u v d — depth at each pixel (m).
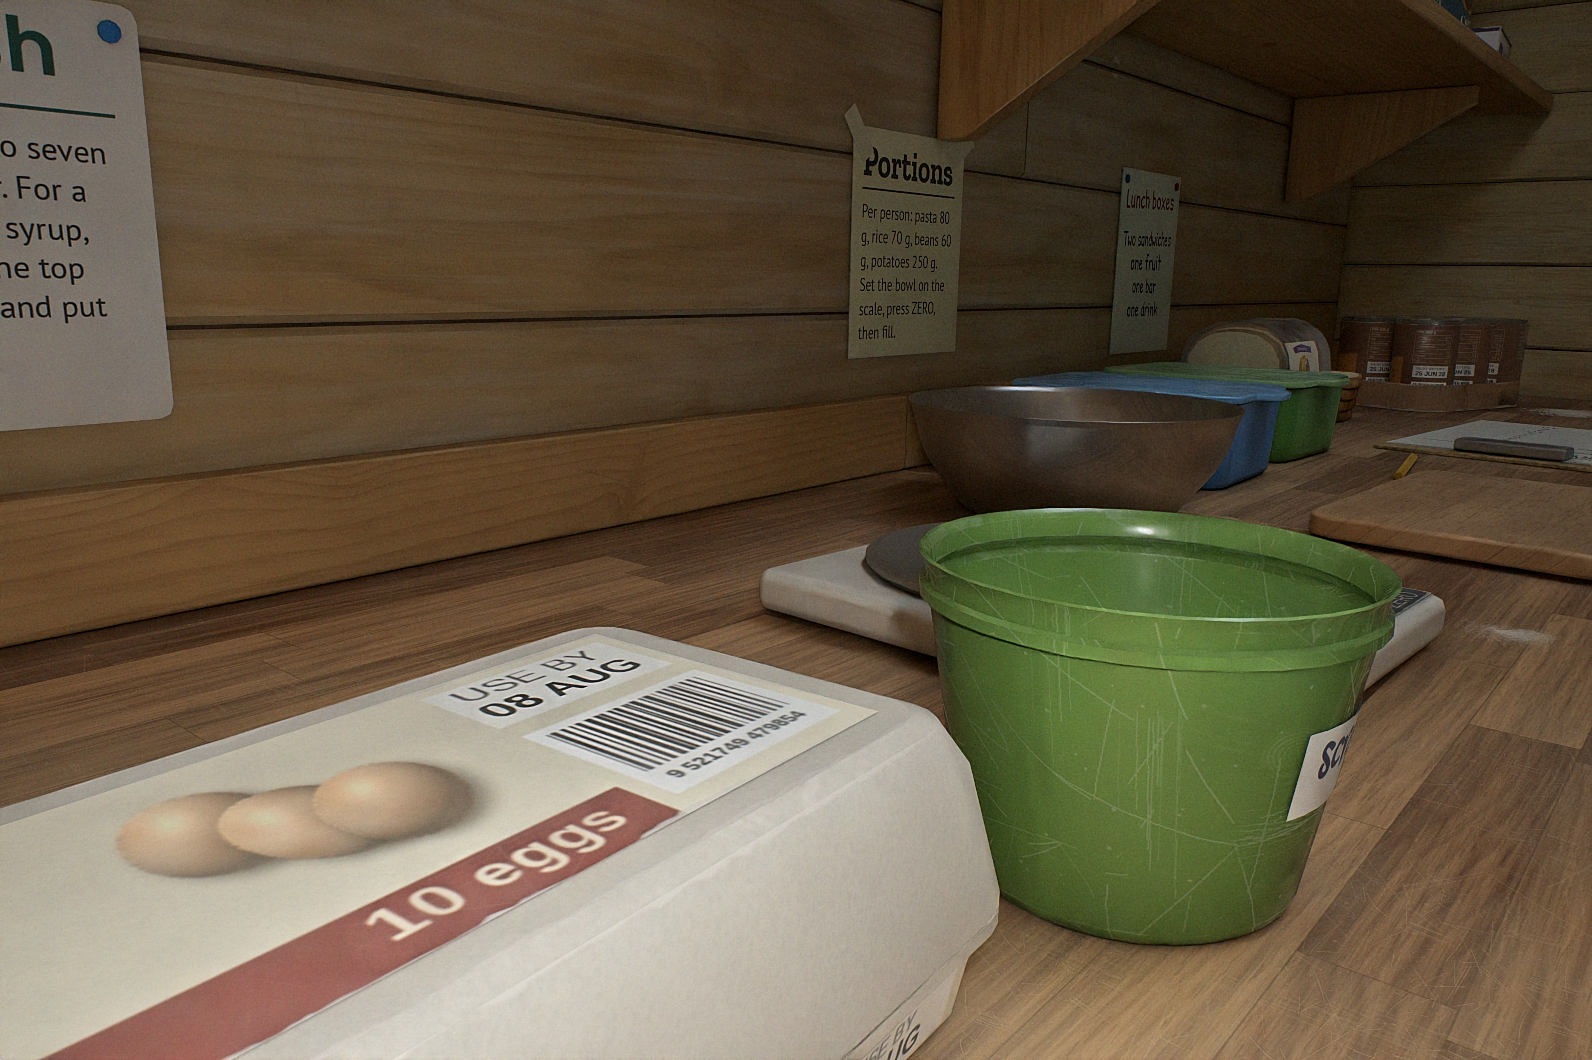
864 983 0.183
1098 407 0.836
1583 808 0.348
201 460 0.530
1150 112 1.215
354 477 0.566
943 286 0.965
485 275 0.630
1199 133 1.317
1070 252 1.128
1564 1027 0.245
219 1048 0.117
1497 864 0.313
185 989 0.126
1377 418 1.348
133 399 0.501
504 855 0.156
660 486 0.725
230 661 0.454
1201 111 1.312
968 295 1.000
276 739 0.193
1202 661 0.238
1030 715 0.261
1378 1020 0.246
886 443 0.904
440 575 0.587
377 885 0.148
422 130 0.589
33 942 0.134
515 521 0.644
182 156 0.504
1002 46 0.872
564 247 0.667
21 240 0.461
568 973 0.137
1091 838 0.262
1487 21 1.632
